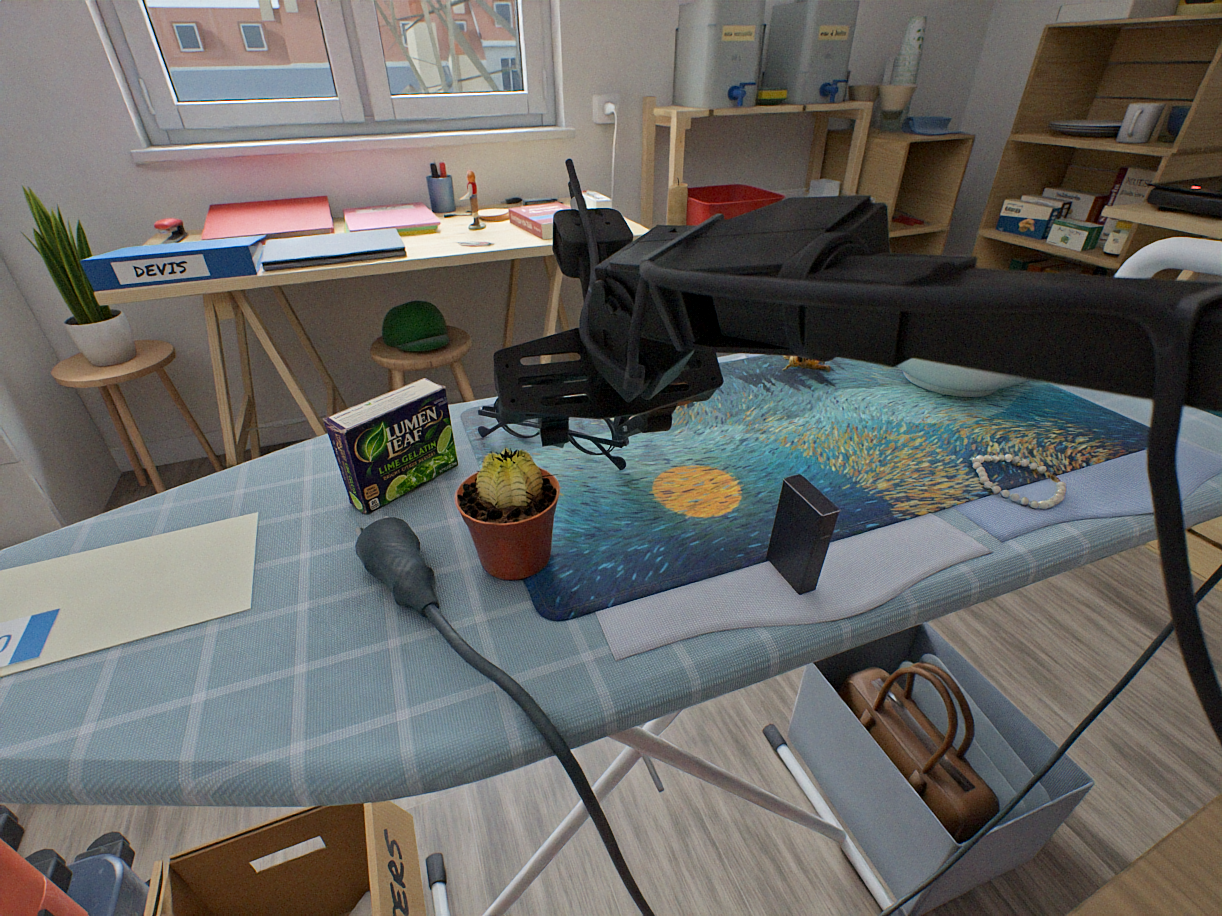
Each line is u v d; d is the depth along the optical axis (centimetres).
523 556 37.2
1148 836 104.5
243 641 35.0
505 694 31.8
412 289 208.1
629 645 34.3
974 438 52.0
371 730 30.2
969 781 91.7
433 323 174.3
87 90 154.5
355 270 142.5
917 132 209.0
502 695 31.8
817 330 20.9
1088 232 186.9
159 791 28.7
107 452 197.8
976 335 17.2
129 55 159.9
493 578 39.0
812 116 226.5
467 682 32.5
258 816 109.7
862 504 44.6
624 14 187.7
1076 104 200.9
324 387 214.9
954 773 92.8
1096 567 159.4
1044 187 215.4
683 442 52.2
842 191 217.8
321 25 171.4
